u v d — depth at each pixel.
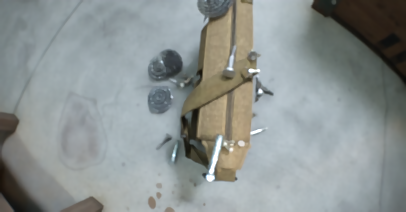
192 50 0.608
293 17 0.627
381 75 0.603
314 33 0.620
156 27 0.620
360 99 0.590
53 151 0.567
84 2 0.642
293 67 0.602
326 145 0.571
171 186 0.557
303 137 0.575
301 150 0.570
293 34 0.618
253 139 0.574
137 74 0.599
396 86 0.598
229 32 0.338
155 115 0.583
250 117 0.334
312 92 0.592
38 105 0.588
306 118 0.582
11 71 0.608
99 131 0.577
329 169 0.561
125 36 0.617
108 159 0.566
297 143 0.572
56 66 0.606
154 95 0.563
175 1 0.633
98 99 0.589
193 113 0.426
